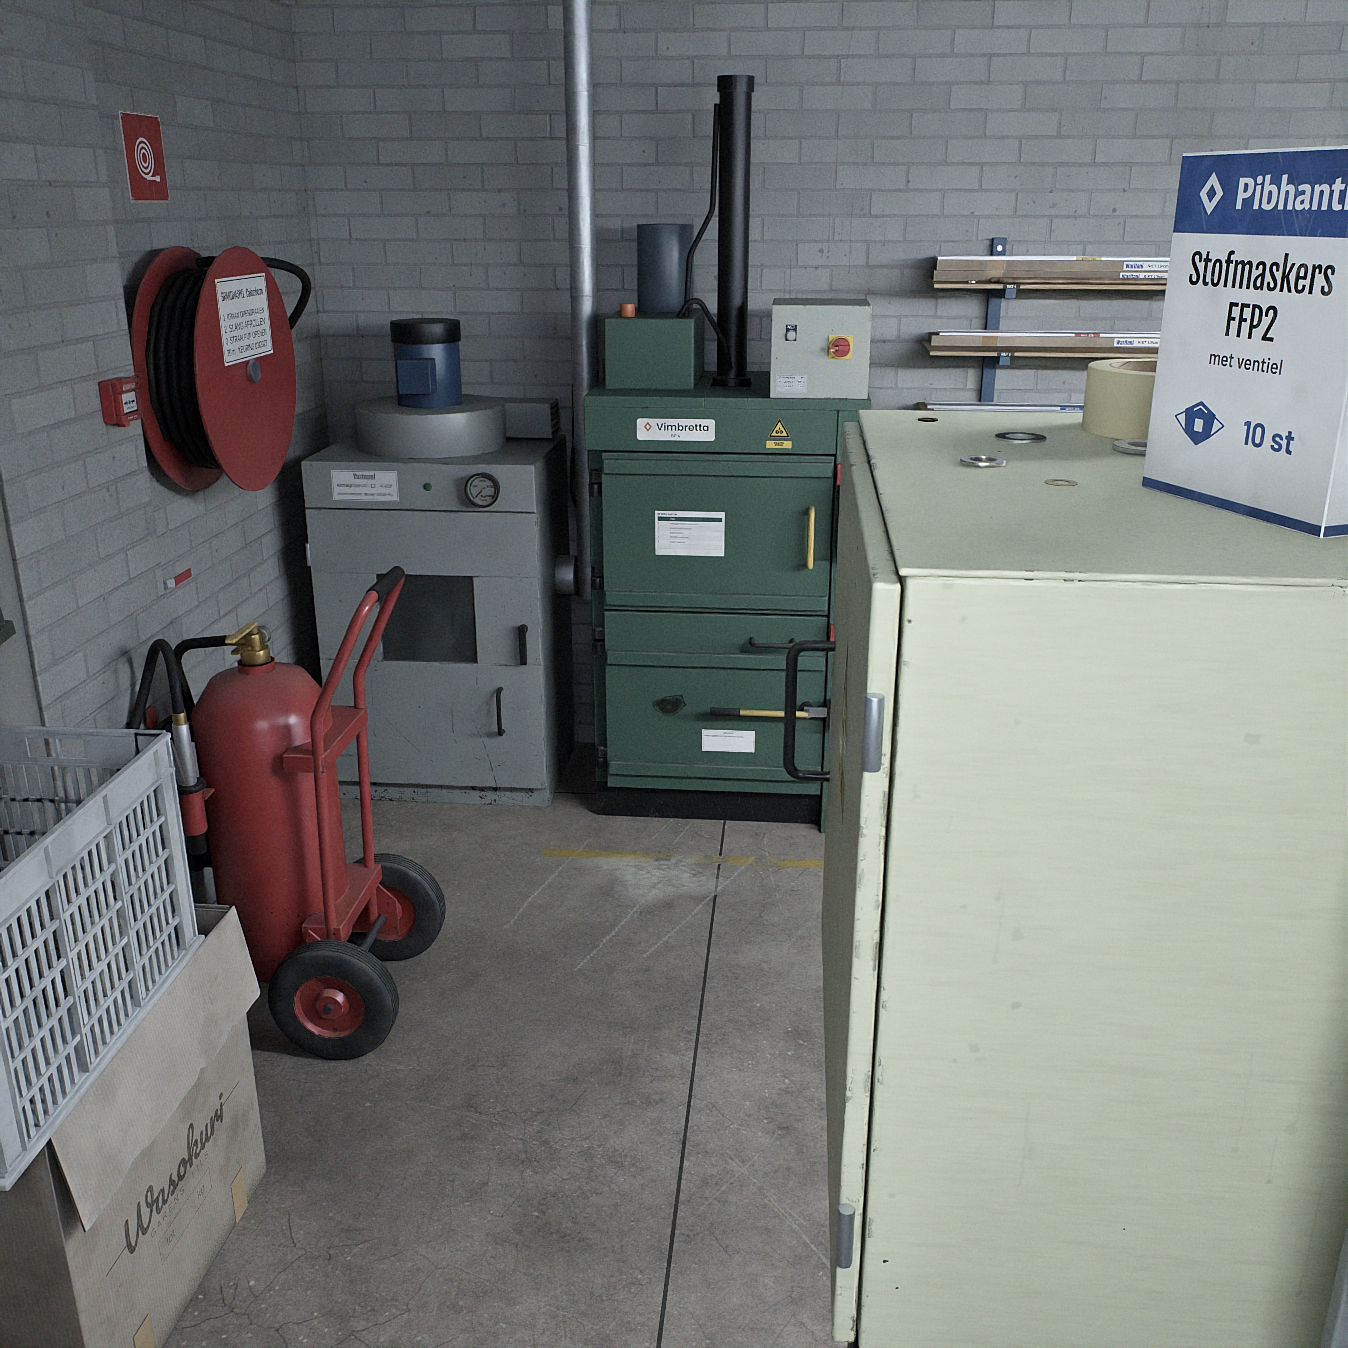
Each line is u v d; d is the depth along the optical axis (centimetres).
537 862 384.1
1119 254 397.7
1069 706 63.2
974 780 65.0
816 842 396.3
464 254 415.1
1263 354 69.1
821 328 352.3
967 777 65.0
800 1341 222.8
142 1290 213.6
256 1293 232.5
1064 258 384.7
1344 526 67.3
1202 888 65.9
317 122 405.6
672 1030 306.3
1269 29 373.9
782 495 368.6
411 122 403.1
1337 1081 68.9
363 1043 291.9
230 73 356.0
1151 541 66.6
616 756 400.6
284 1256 240.6
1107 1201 72.8
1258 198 68.2
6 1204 188.9
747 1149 267.9
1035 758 64.3
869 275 406.3
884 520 78.2
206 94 342.2
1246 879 65.5
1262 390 69.5
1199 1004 68.1
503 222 410.7
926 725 64.2
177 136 327.0
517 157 403.8
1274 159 66.9
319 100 403.3
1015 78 384.0
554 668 420.7
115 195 298.4
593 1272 237.1
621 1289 233.4
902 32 382.6
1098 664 62.4
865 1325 77.4
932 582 61.8
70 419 261.2
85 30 262.3
